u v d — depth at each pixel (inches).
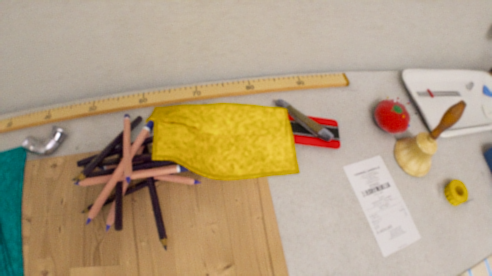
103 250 13.96
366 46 21.15
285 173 17.18
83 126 17.99
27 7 12.29
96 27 15.17
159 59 18.72
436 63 24.25
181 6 15.52
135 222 14.99
